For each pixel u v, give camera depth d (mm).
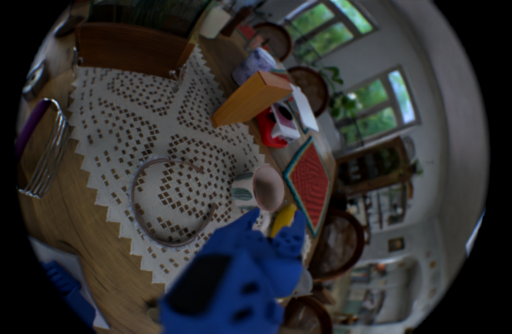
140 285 92
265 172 274
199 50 315
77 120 88
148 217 149
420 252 846
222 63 370
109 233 98
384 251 1804
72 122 79
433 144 1013
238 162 297
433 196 1122
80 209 74
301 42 1946
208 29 321
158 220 160
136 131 169
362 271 2508
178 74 205
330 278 322
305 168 513
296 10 1578
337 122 2318
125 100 160
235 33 524
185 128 234
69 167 72
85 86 96
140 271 105
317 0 1274
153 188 169
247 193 218
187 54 169
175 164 207
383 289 1972
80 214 71
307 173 506
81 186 85
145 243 131
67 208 54
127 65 137
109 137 133
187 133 235
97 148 116
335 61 1780
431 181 1161
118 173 135
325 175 654
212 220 219
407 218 1751
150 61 154
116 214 116
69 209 57
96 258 64
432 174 1126
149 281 106
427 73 639
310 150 596
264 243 71
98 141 119
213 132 279
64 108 63
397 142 1419
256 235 79
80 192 81
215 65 345
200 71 296
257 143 362
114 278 69
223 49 401
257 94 199
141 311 62
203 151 248
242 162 304
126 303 55
